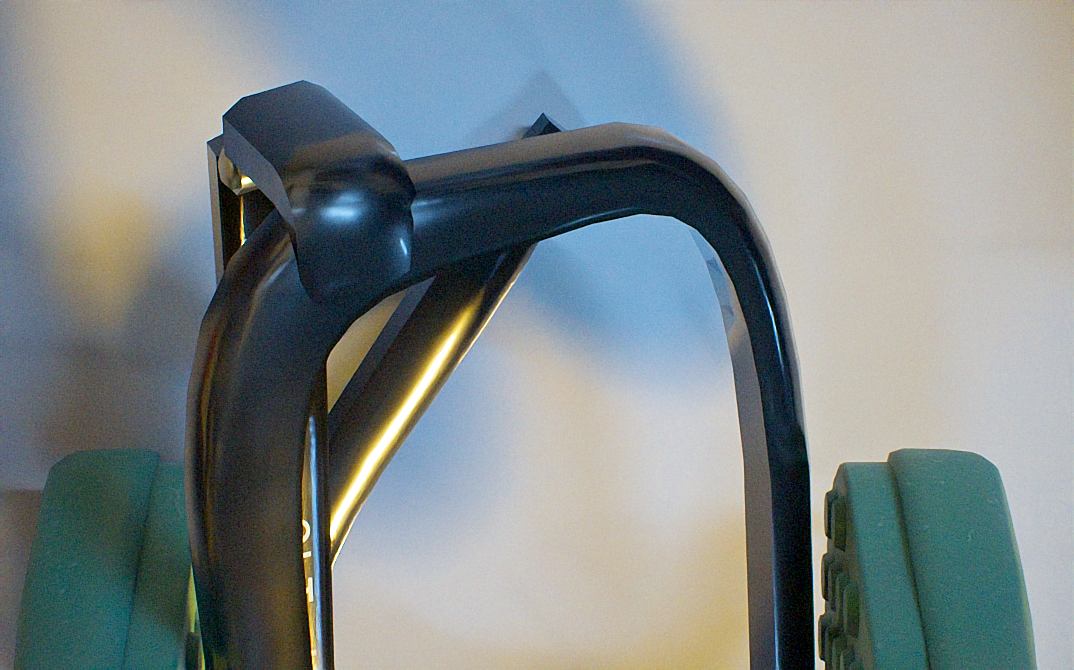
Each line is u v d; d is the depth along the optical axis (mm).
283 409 184
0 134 208
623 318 216
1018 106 213
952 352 218
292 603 186
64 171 209
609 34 209
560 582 222
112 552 195
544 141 192
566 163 191
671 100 211
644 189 193
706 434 219
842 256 215
